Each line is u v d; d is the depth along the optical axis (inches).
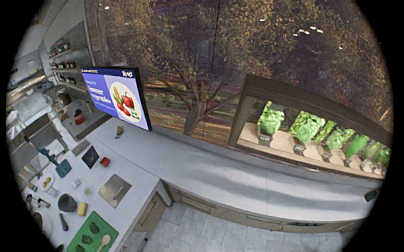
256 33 17.18
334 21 9.60
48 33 41.55
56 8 21.99
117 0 19.83
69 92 74.93
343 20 8.43
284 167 32.78
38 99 94.91
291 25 13.94
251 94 15.62
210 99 28.94
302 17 12.27
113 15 22.88
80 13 25.57
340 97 15.83
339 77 14.19
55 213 14.31
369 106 12.24
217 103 28.87
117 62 32.72
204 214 50.12
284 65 18.35
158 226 43.16
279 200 26.91
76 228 14.49
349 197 21.05
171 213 49.22
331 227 22.29
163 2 18.47
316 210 21.95
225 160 38.79
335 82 15.10
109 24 24.97
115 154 36.26
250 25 16.74
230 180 32.78
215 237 41.00
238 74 22.89
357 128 10.36
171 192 41.32
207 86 27.14
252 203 26.92
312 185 29.29
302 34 13.93
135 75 19.63
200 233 42.43
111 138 42.01
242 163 38.00
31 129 33.87
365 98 12.31
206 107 30.82
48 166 49.51
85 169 29.02
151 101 37.41
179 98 32.35
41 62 91.84
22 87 66.27
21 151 20.79
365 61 9.28
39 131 31.45
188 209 51.73
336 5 7.66
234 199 28.03
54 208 15.22
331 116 12.06
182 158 38.35
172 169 34.63
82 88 43.19
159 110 38.53
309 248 27.63
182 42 22.87
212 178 33.14
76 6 23.69
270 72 20.18
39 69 92.60
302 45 14.97
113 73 21.46
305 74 17.43
